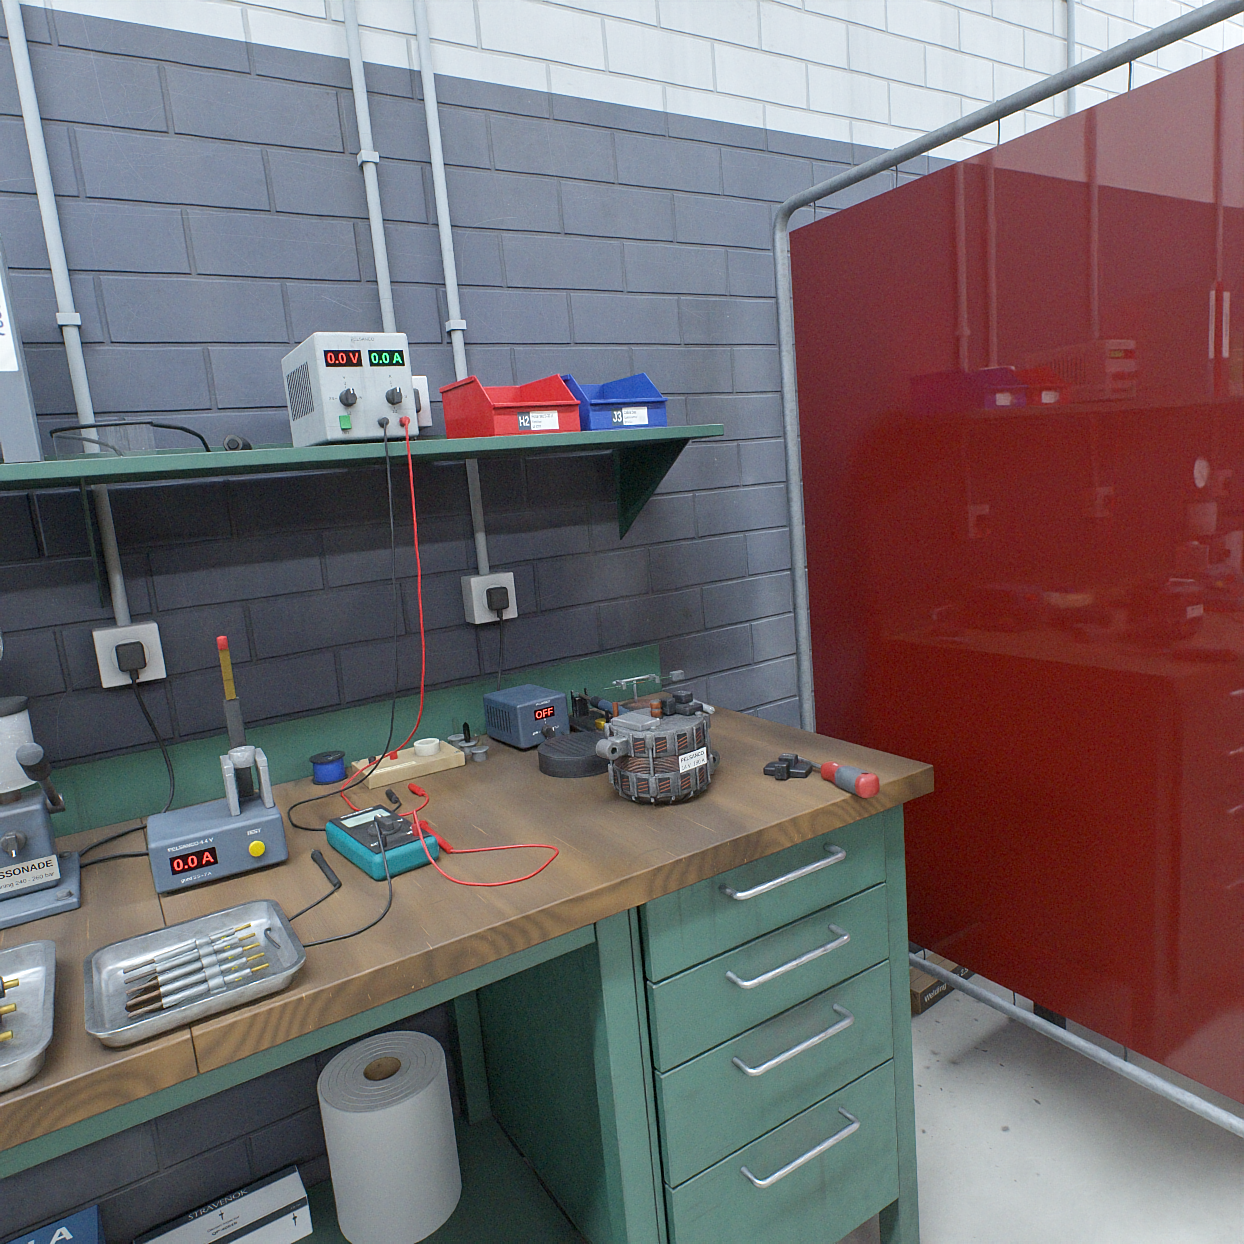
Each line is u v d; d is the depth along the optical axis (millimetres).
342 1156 1343
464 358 1546
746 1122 1154
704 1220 1130
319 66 1399
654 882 1008
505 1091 1544
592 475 1728
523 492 1653
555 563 1702
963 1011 2126
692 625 1890
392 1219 1348
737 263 1866
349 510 1487
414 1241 1364
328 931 922
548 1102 1372
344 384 1193
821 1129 1232
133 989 825
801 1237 1230
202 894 1041
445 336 1547
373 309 1478
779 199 1909
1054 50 2351
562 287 1657
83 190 1251
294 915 958
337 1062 1441
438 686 1599
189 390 1344
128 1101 738
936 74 2126
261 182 1371
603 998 1037
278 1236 1373
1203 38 2723
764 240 1898
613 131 1684
